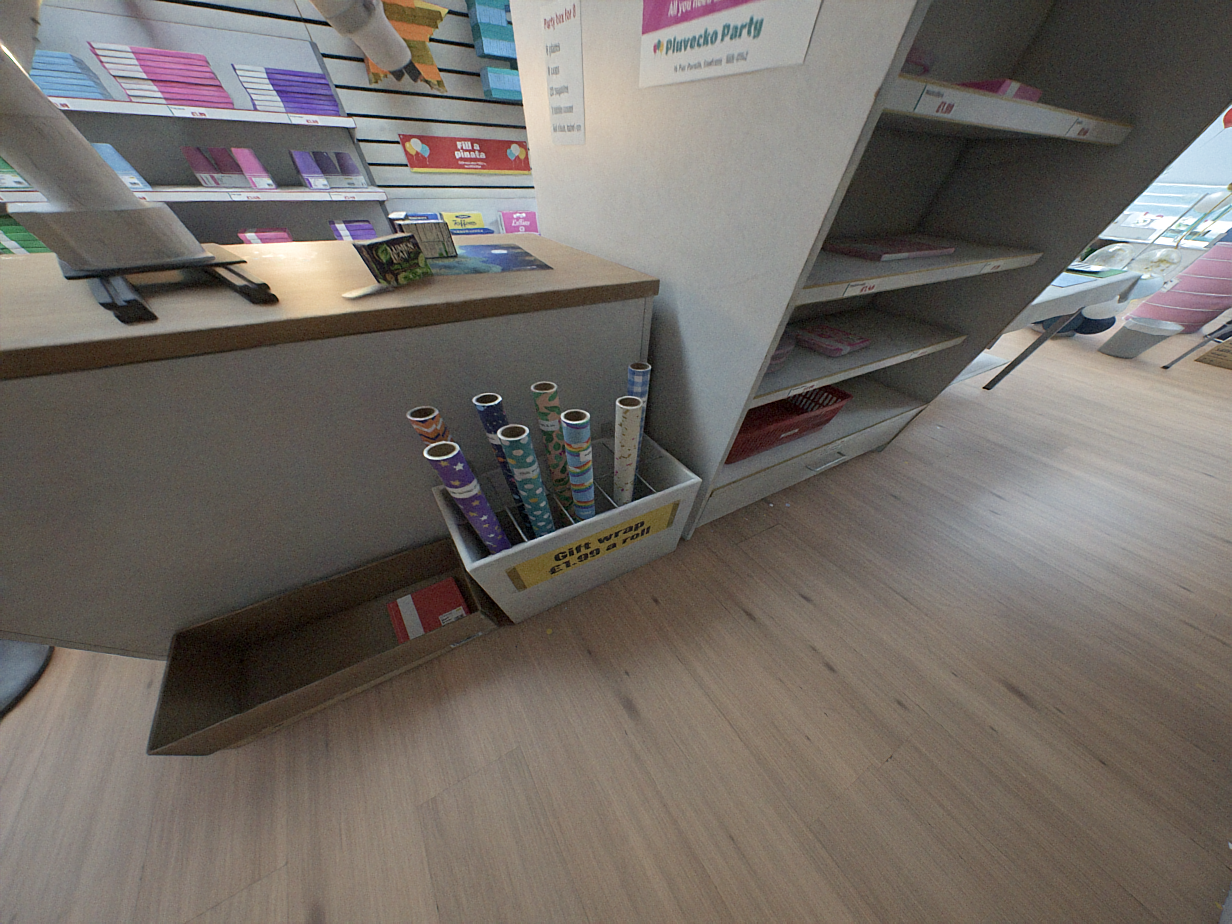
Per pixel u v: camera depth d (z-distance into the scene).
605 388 0.818
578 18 0.581
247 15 1.333
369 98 1.608
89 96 1.173
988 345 1.130
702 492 0.942
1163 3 0.694
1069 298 1.262
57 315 0.434
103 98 1.188
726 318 0.613
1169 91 0.727
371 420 0.608
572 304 0.622
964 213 1.036
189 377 0.451
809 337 1.018
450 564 1.032
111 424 0.449
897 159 0.894
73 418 0.428
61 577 0.559
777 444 1.061
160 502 0.545
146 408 0.453
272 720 0.692
